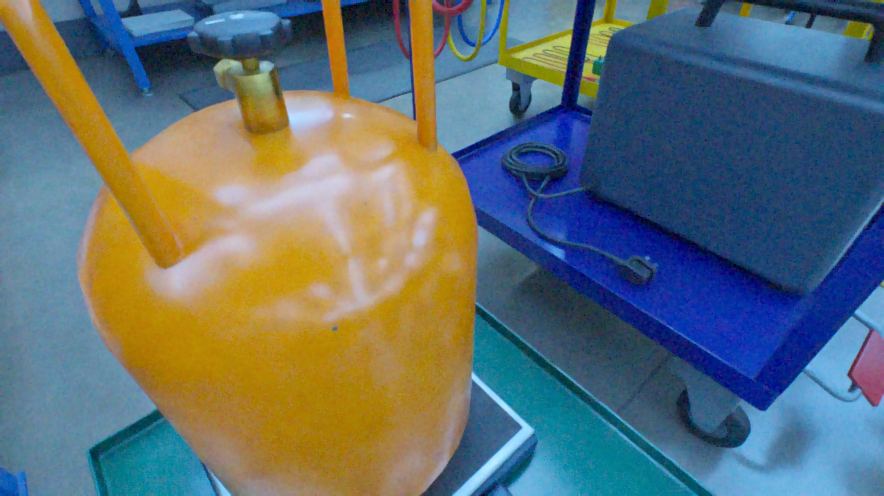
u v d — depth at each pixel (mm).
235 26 205
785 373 499
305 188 214
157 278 199
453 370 303
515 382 556
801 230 591
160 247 190
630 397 756
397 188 233
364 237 212
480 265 1006
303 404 224
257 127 241
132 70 1685
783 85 538
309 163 226
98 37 2076
